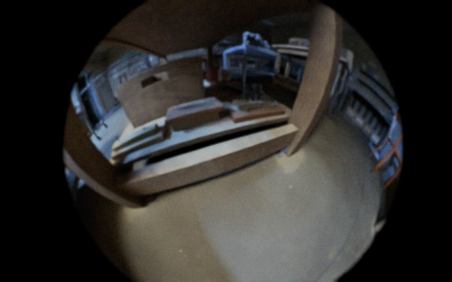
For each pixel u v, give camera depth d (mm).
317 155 413
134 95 181
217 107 238
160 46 369
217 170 259
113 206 142
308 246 132
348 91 1064
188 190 293
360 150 457
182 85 251
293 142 349
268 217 238
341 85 474
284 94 1207
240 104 323
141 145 188
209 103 255
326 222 174
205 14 132
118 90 126
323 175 326
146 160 358
